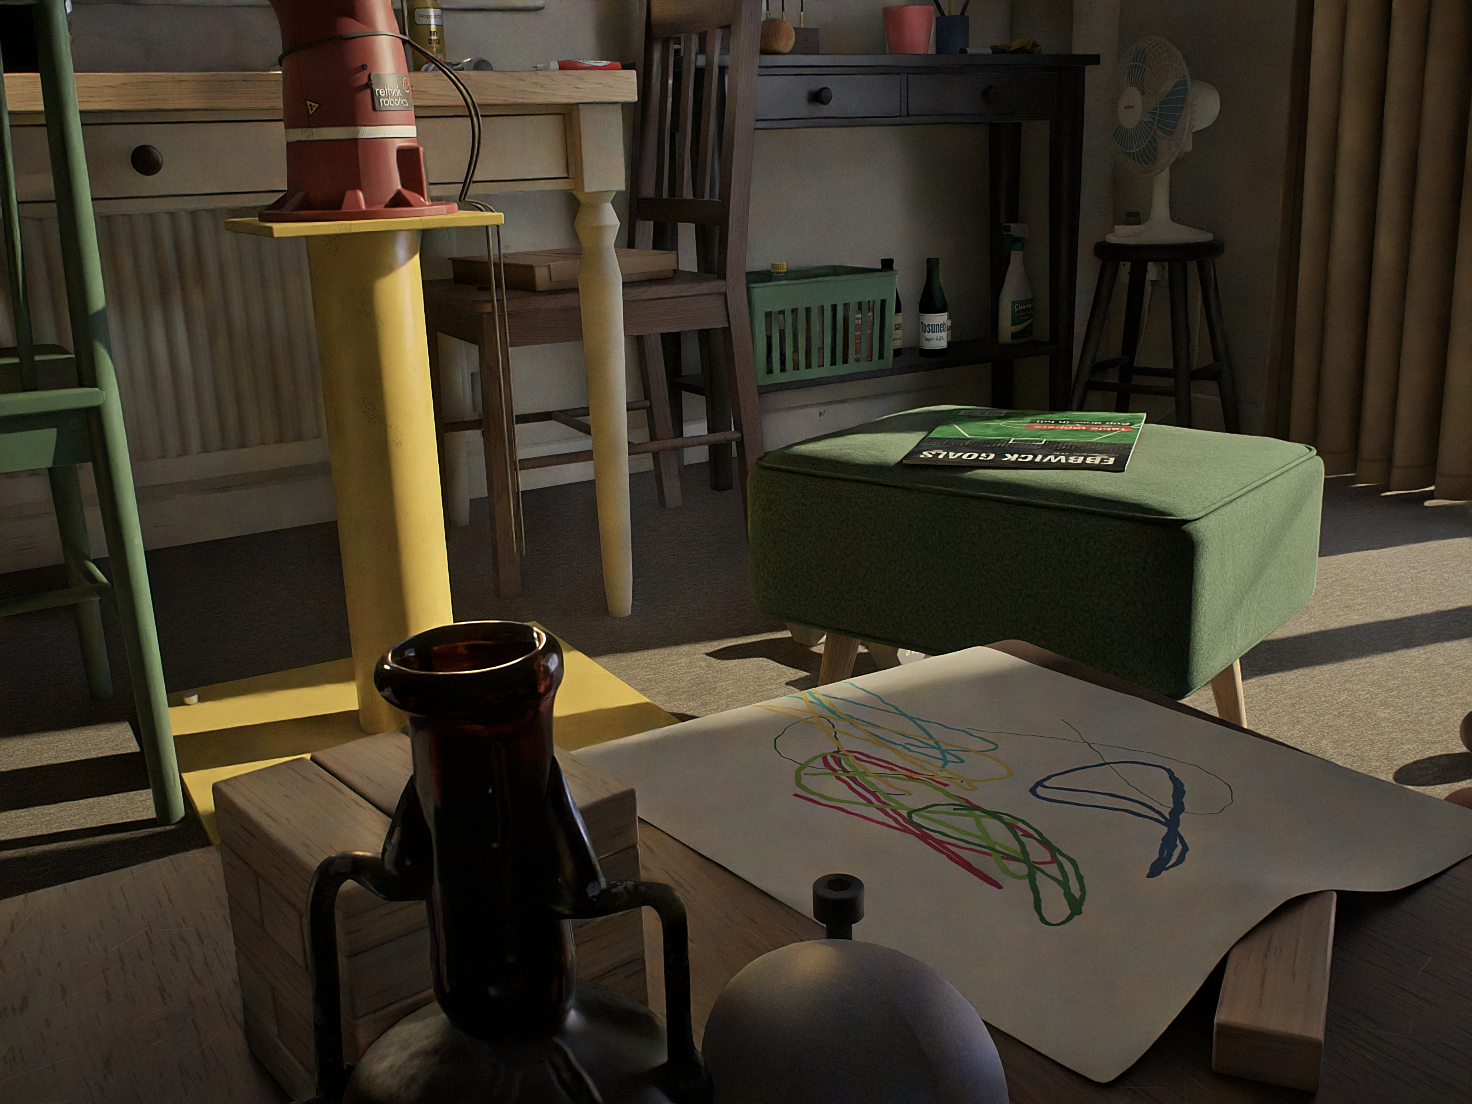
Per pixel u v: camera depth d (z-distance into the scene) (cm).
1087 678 60.7
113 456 142.9
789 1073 27.8
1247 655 188.1
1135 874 44.2
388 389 157.5
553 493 290.6
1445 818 47.3
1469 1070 34.8
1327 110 266.1
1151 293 327.6
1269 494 136.5
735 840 47.5
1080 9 318.8
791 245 316.4
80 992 40.2
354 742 37.4
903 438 152.2
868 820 48.6
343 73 148.0
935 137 330.2
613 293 199.3
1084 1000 38.0
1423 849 45.4
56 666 199.9
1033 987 38.8
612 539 208.6
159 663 148.4
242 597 228.5
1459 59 244.6
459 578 234.6
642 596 221.8
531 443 294.3
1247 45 297.3
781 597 152.0
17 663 201.7
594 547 250.1
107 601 158.3
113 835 148.8
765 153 308.2
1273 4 290.4
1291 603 145.6
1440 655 185.7
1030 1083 34.9
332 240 152.9
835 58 276.2
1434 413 262.1
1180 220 319.8
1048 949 40.5
